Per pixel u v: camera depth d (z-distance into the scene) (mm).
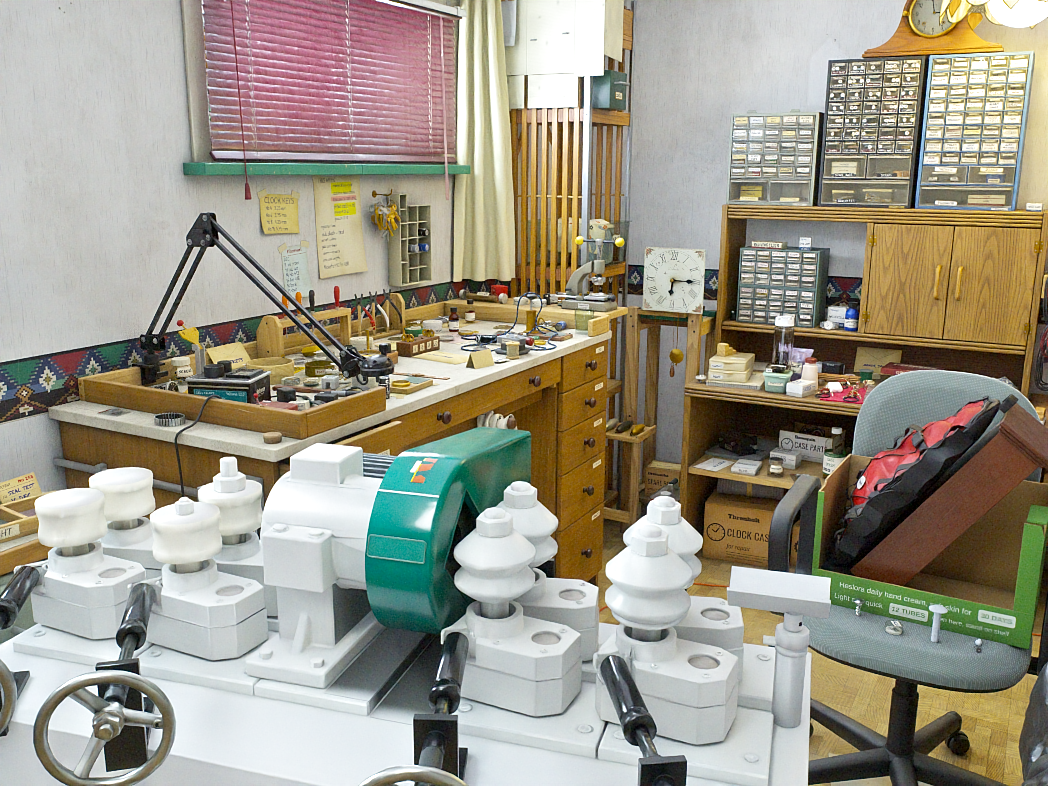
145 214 2268
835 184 3550
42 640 1223
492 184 3448
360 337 2761
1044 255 3098
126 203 2218
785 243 3560
